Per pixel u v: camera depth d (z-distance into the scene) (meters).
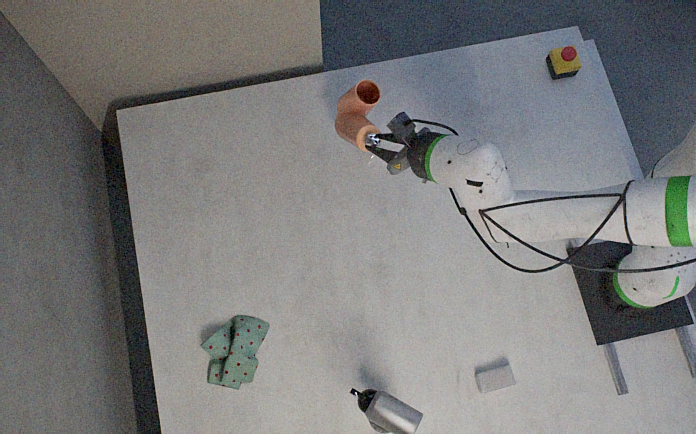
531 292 1.697
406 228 1.736
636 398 1.631
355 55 2.681
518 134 1.819
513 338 1.664
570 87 1.863
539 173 1.789
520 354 1.653
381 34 2.711
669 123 2.633
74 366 1.447
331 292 1.684
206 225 1.725
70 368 1.423
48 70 1.662
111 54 1.662
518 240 1.213
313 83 1.846
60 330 1.410
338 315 1.668
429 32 2.719
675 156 1.363
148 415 1.934
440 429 1.598
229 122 1.807
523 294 1.695
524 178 1.783
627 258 1.563
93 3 1.469
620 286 1.580
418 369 1.636
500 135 1.817
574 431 1.605
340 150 1.792
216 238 1.716
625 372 1.647
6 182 1.289
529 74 1.871
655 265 1.451
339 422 1.597
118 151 2.173
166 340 1.640
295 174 1.770
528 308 1.686
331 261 1.706
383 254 1.715
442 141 1.316
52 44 1.576
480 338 1.661
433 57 1.878
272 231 1.725
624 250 1.707
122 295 1.913
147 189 1.748
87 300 1.612
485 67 1.873
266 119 1.812
